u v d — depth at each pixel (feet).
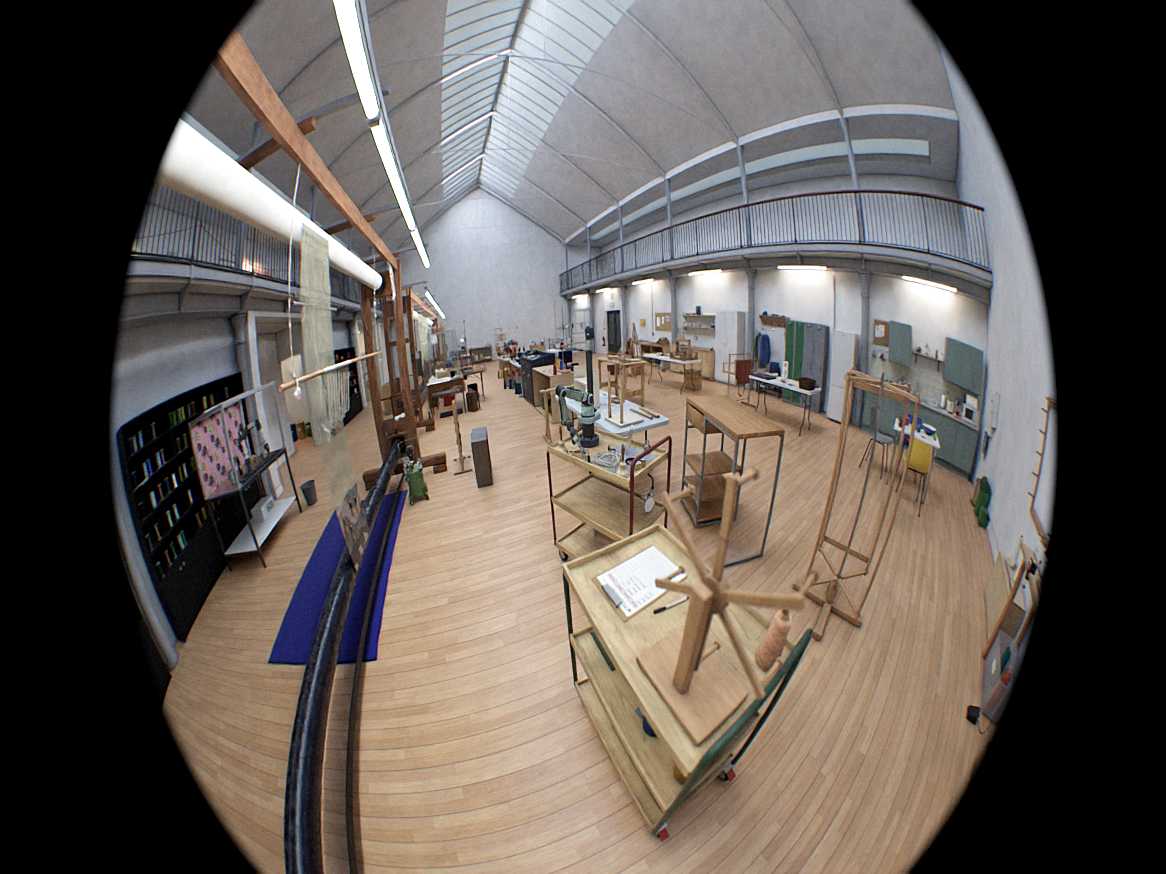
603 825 2.541
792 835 1.428
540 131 30.770
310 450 17.957
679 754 1.557
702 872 1.560
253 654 2.933
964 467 5.703
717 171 25.327
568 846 2.251
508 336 58.421
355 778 2.253
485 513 10.466
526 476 12.995
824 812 1.413
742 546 7.812
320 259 4.170
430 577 7.421
